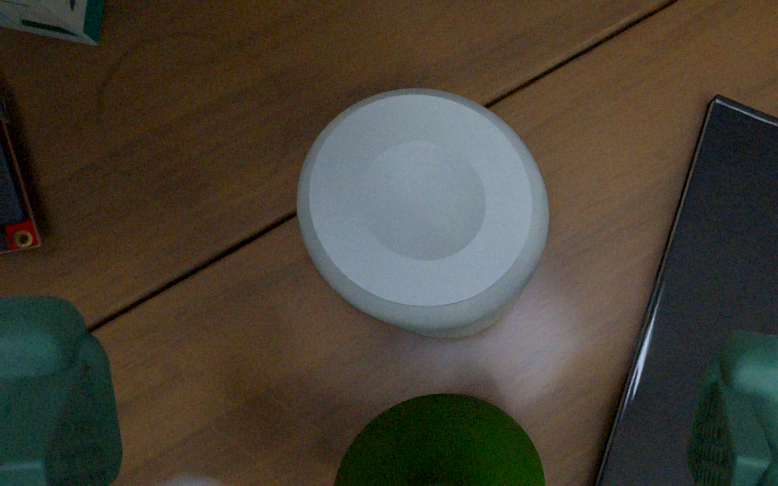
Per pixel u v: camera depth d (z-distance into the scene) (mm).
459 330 169
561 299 249
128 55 219
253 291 228
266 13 228
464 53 241
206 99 224
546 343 248
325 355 233
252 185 227
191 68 223
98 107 218
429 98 140
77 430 90
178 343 223
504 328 245
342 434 234
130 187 220
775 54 266
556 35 248
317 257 139
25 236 214
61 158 216
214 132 225
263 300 228
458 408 194
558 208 249
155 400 222
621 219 254
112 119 218
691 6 259
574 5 249
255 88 227
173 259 223
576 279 251
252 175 227
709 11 260
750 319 254
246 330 227
